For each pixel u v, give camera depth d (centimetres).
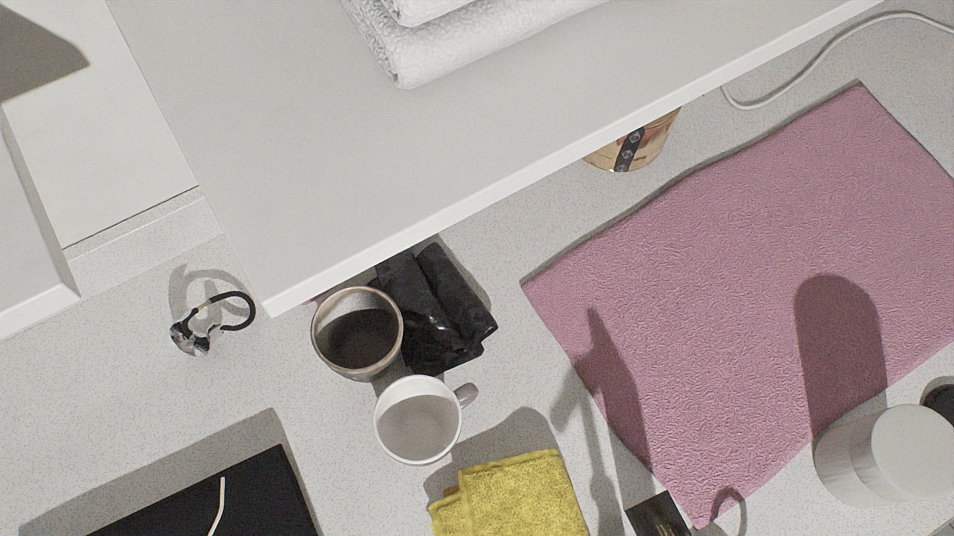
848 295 79.5
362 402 74.9
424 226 39.1
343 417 74.2
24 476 71.7
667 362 76.4
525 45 43.2
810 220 83.0
